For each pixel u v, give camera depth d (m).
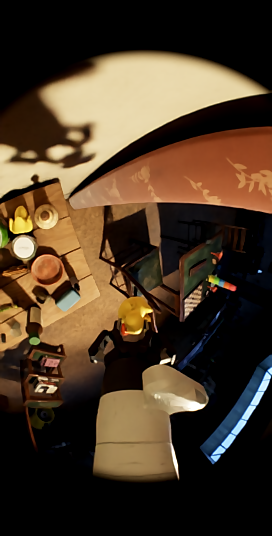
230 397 3.217
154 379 0.078
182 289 1.182
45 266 0.406
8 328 0.355
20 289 0.368
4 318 0.340
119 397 0.090
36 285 0.405
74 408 1.887
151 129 0.183
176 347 2.084
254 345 4.934
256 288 5.134
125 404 0.082
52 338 1.249
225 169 0.145
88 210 1.120
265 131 0.074
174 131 0.197
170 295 2.450
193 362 5.097
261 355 3.370
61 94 0.054
